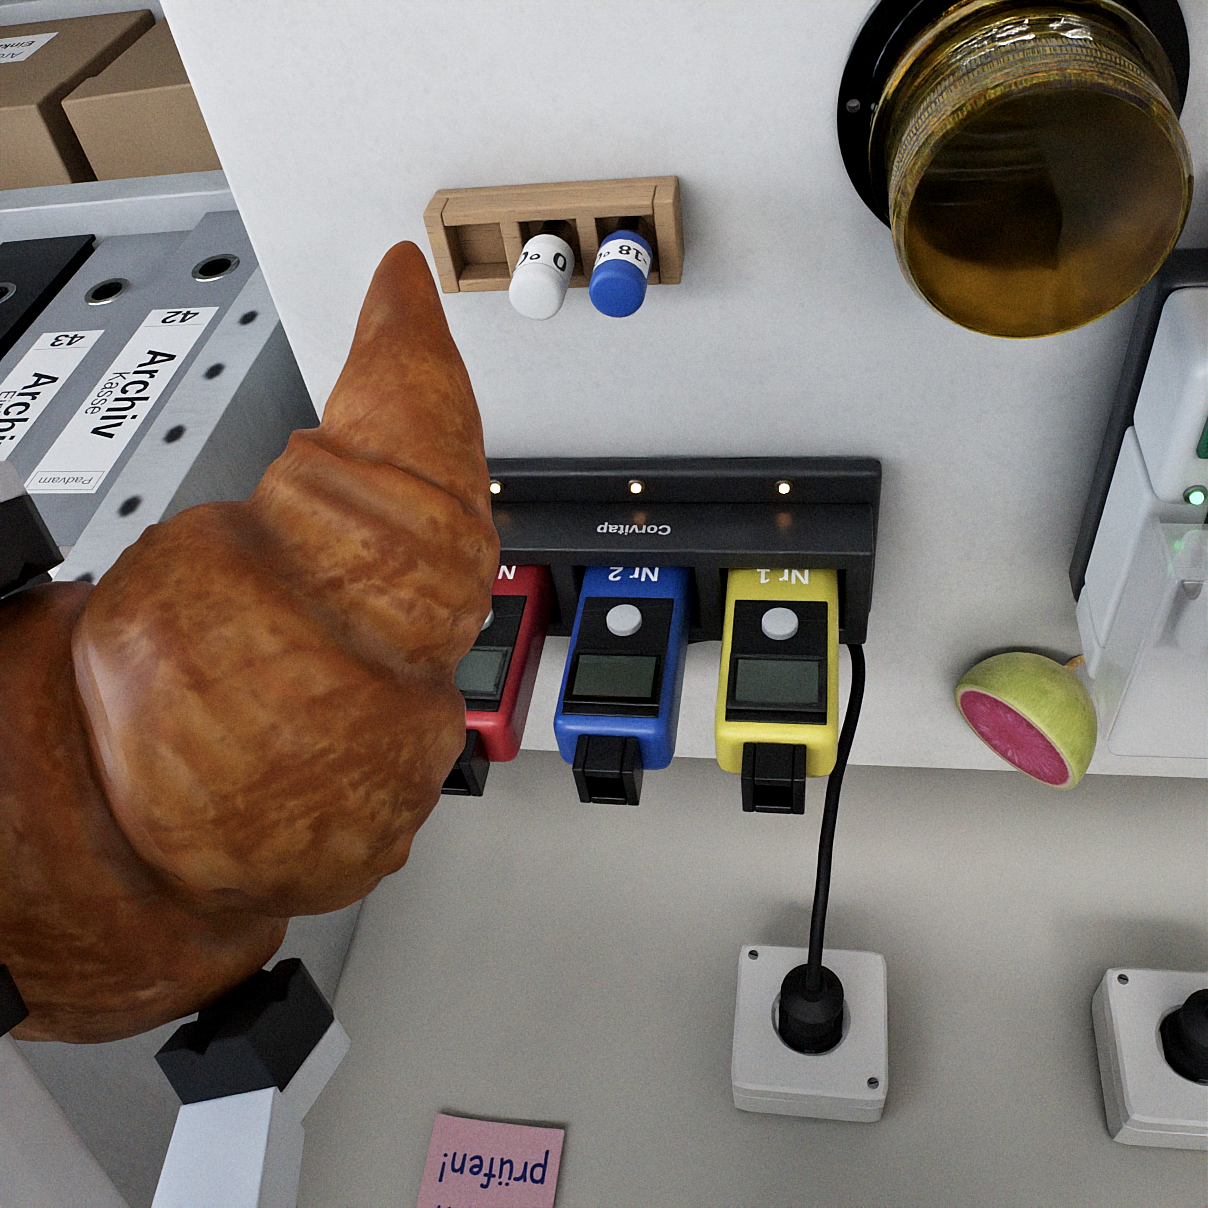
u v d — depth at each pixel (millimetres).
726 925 660
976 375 459
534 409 509
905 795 704
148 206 718
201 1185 132
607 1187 567
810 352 463
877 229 416
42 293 691
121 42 1059
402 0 377
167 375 580
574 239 431
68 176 990
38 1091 100
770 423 495
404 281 135
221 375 540
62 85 972
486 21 379
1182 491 384
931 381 465
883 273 430
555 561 512
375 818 126
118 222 730
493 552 139
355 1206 576
